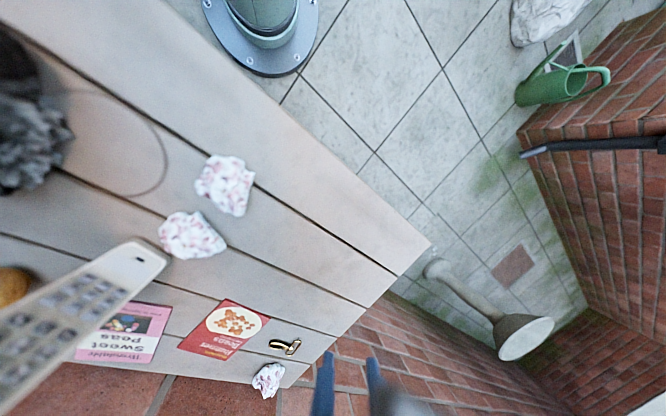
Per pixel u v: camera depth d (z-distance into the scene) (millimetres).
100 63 121
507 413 935
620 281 1683
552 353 2713
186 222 157
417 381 646
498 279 1761
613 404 2186
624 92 808
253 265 210
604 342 2445
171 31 123
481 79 937
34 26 109
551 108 1024
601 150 901
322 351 311
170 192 161
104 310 128
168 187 159
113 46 119
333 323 287
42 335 100
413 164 1042
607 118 804
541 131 1016
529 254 1709
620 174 934
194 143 151
